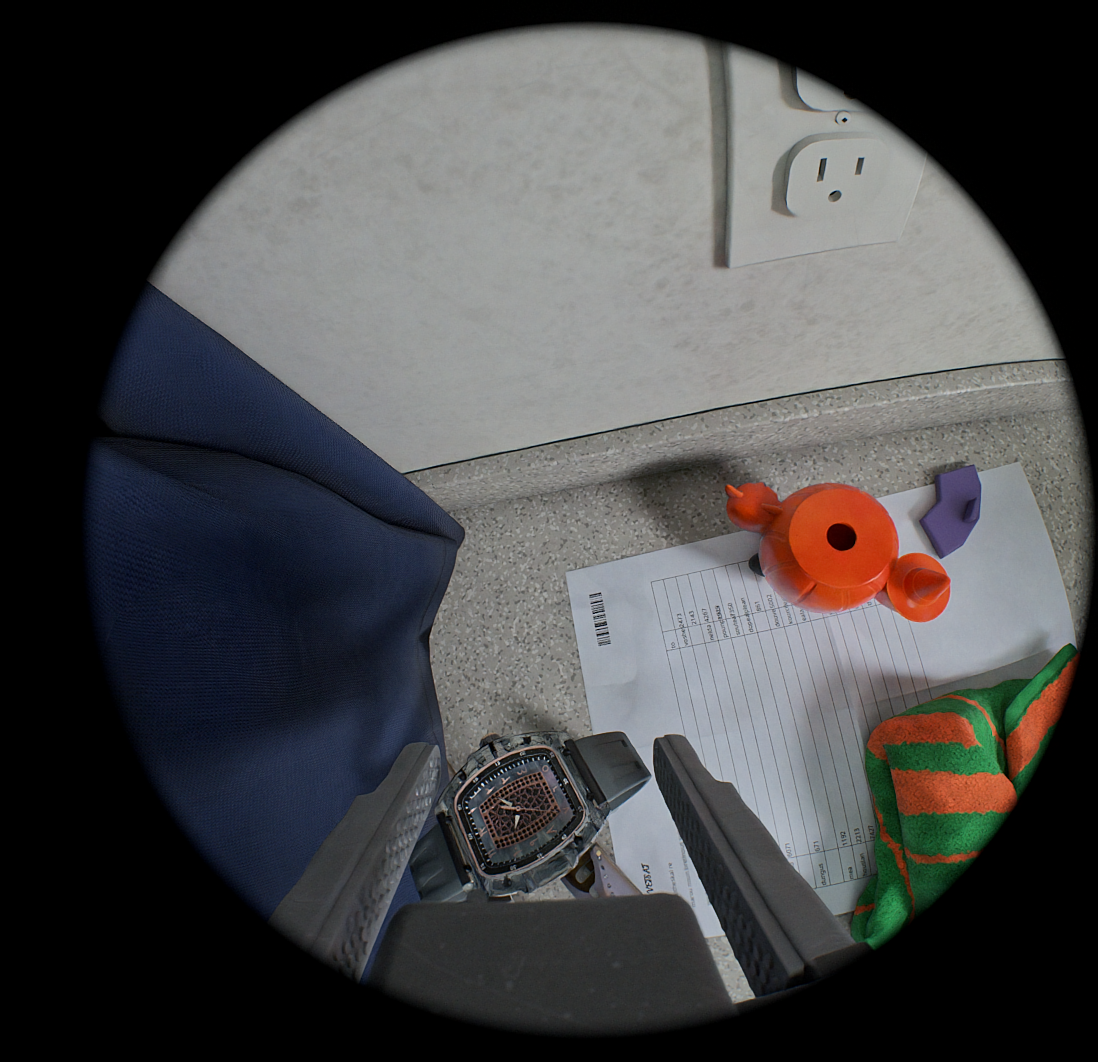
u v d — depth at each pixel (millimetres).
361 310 170
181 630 107
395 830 100
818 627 271
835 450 296
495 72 95
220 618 124
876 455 288
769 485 301
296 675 151
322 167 112
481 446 293
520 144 116
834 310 194
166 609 104
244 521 131
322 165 111
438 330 188
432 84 95
